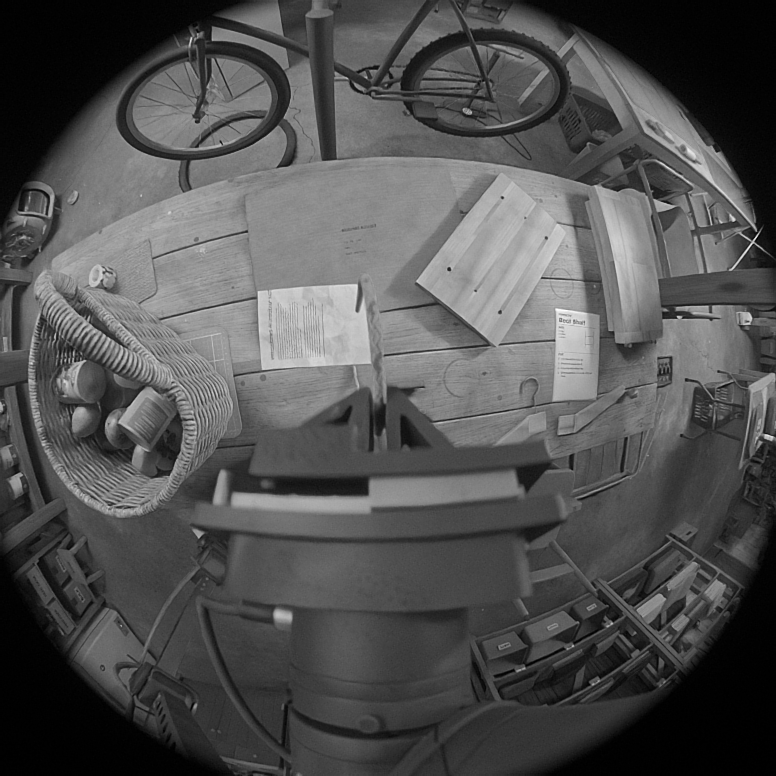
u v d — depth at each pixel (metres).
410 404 0.124
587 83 1.191
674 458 1.774
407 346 0.565
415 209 0.521
